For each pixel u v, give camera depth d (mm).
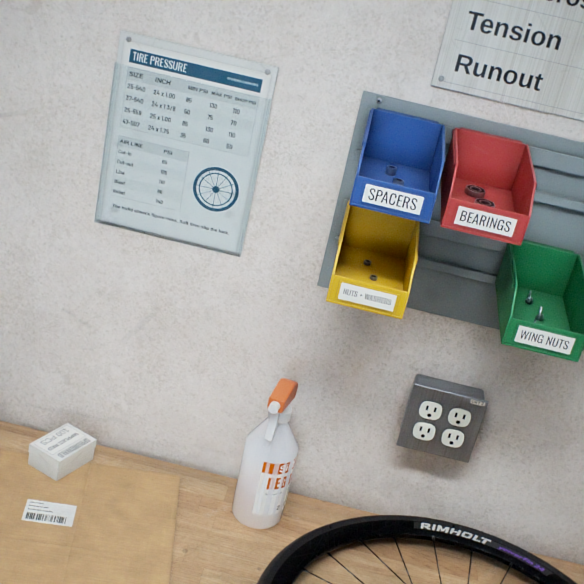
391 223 1518
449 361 1620
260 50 1457
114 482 1666
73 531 1542
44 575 1449
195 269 1611
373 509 1754
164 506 1637
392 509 1749
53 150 1559
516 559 1651
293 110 1487
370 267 1492
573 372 1601
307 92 1473
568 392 1616
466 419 1602
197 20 1451
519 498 1707
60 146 1555
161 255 1608
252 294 1616
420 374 1630
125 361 1696
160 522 1601
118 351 1690
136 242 1605
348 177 1513
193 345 1667
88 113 1528
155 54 1473
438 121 1462
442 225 1315
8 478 1621
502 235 1308
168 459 1765
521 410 1640
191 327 1654
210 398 1704
